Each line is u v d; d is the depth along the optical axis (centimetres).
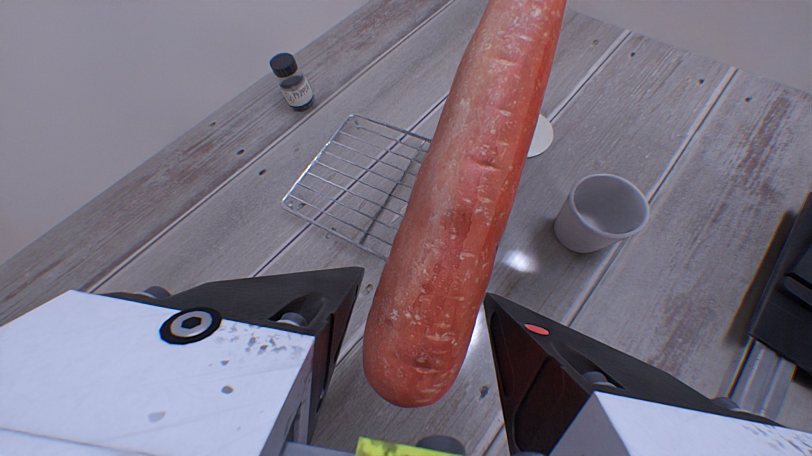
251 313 5.7
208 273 42.8
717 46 50.4
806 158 42.6
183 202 48.6
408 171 44.0
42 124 40.9
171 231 46.4
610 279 37.8
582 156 45.9
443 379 9.5
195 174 50.9
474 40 8.3
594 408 5.0
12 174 41.6
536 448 6.4
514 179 8.6
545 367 6.8
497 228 8.8
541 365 6.9
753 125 45.6
